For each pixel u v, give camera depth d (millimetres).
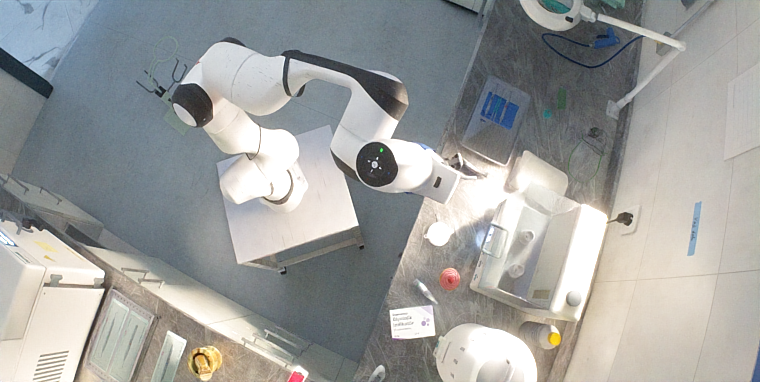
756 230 592
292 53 725
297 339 1854
